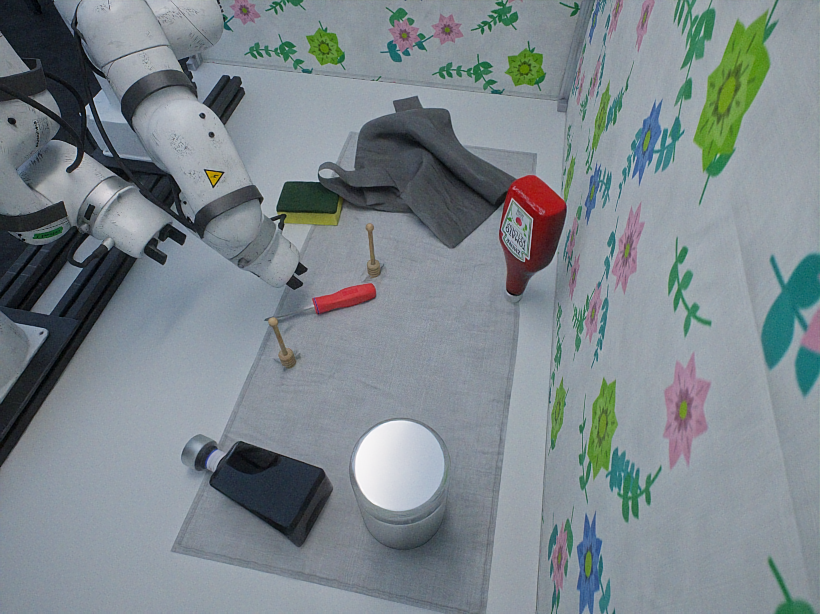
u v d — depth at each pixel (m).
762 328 0.213
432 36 1.037
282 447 0.671
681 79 0.368
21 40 2.863
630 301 0.404
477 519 0.619
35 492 0.642
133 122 0.591
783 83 0.228
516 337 0.763
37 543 0.609
